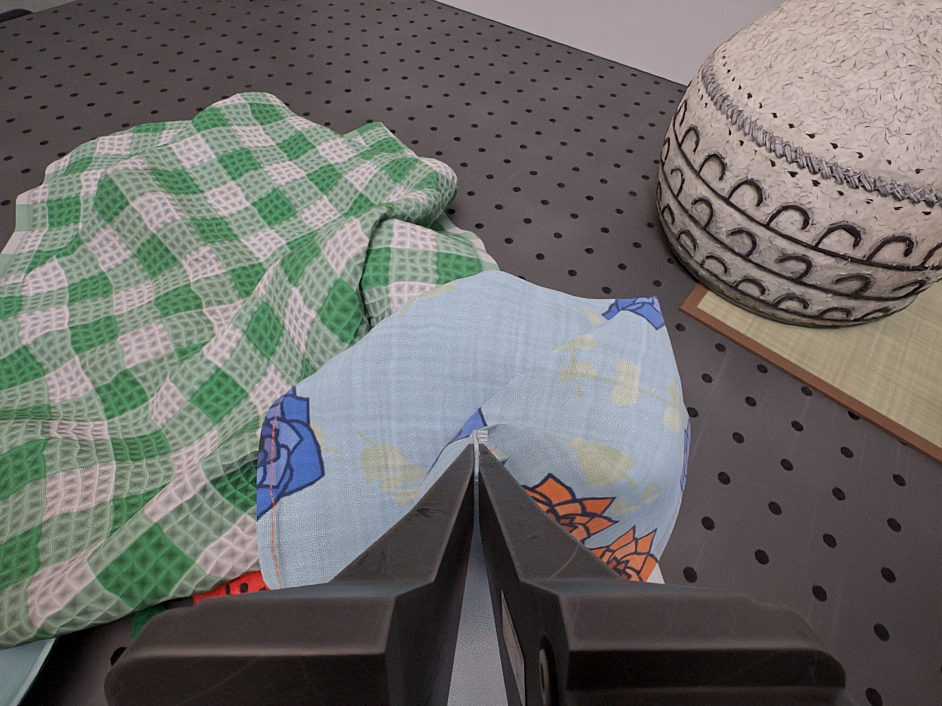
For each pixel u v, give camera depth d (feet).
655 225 1.013
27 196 0.913
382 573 0.222
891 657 0.565
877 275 0.703
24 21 1.429
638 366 0.521
